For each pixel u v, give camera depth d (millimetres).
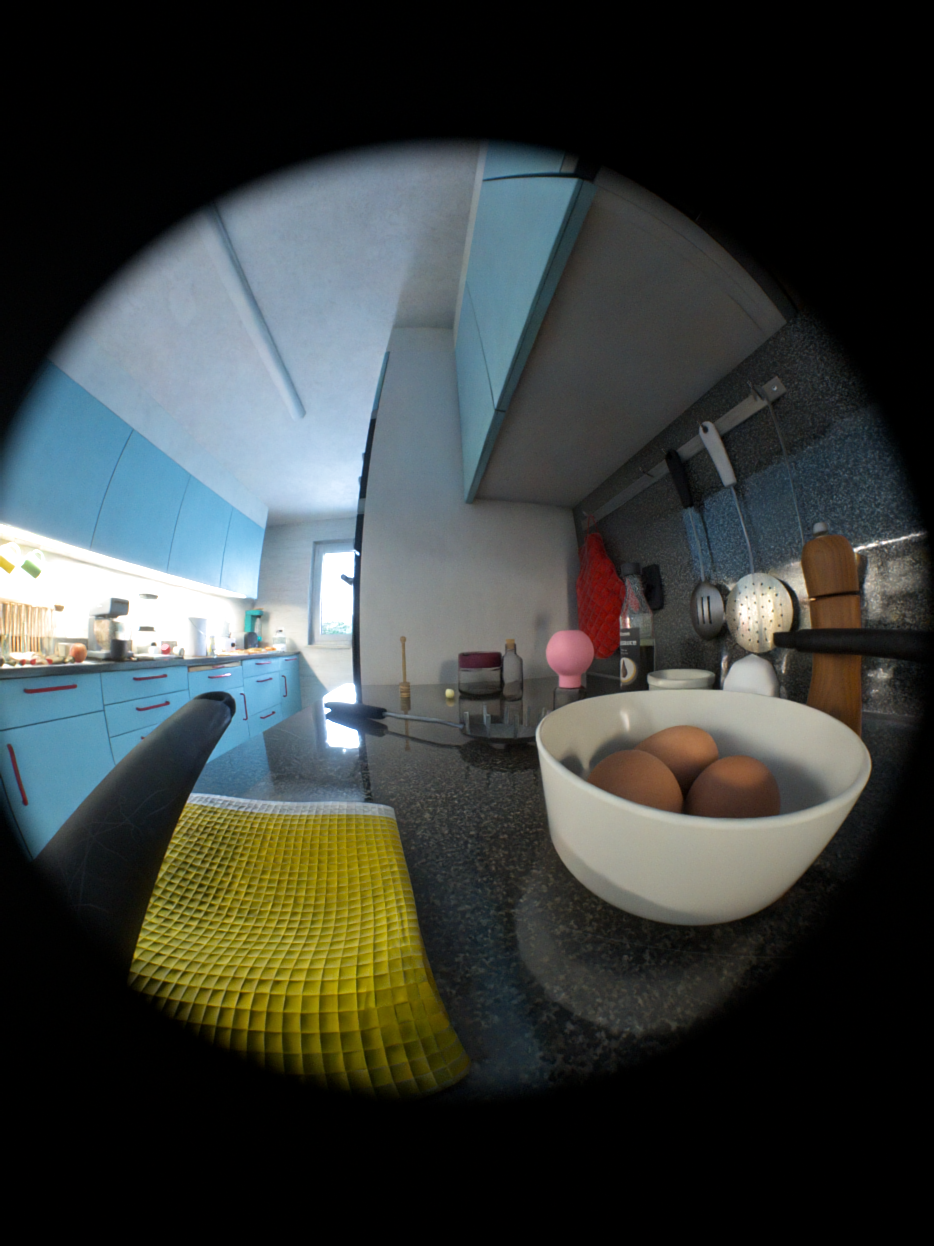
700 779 61
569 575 649
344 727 277
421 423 640
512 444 418
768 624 160
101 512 455
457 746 231
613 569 492
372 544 602
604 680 501
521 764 185
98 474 378
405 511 616
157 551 881
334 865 67
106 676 451
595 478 498
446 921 54
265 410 988
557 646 293
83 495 333
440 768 186
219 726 82
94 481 369
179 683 894
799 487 101
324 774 164
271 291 337
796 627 133
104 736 386
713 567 261
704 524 265
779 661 155
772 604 154
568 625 639
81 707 310
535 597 634
